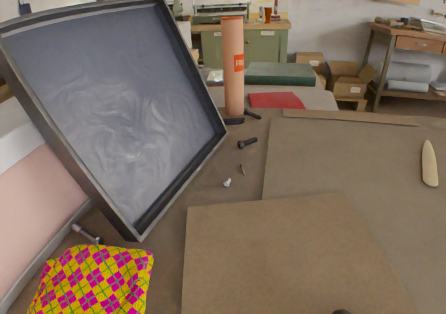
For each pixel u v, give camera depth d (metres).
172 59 0.392
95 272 0.218
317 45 2.758
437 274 0.220
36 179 0.247
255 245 0.267
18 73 0.184
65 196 0.289
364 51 2.689
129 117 0.307
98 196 0.243
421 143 0.422
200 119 0.433
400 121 0.496
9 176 0.216
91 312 0.192
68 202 0.294
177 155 0.371
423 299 0.202
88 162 0.254
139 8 0.343
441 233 0.260
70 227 0.297
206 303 0.218
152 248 0.276
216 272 0.243
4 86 0.310
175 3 2.388
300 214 0.300
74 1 2.759
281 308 0.210
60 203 0.282
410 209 0.296
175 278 0.245
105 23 0.291
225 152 0.432
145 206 0.309
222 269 0.246
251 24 2.180
